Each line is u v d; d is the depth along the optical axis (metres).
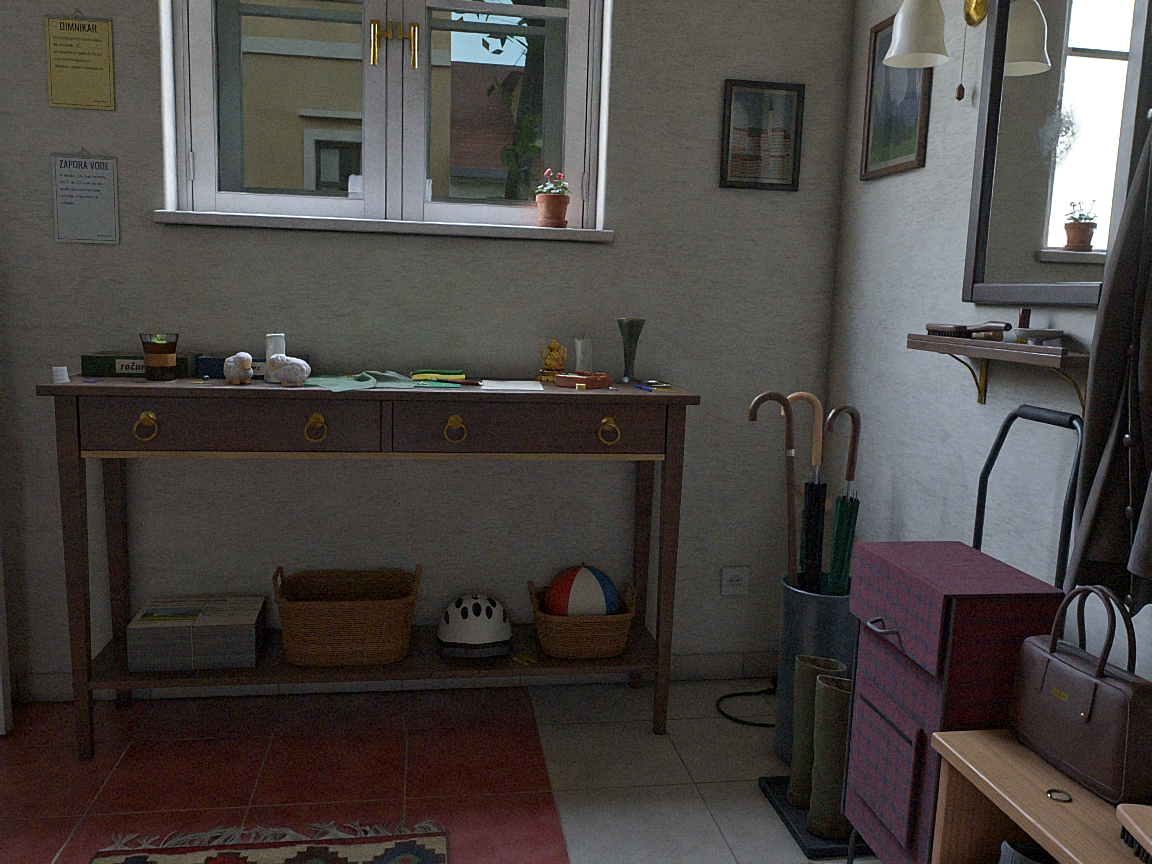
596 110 2.584
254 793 2.081
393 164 2.525
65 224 2.320
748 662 2.794
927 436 2.161
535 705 2.573
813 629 2.206
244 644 2.279
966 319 2.009
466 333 2.522
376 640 2.315
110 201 2.329
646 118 2.511
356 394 2.137
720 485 2.703
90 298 2.359
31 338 2.351
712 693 2.690
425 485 2.567
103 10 2.265
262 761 2.223
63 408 2.068
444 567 2.610
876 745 1.701
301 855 1.853
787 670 2.268
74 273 2.344
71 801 2.024
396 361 2.503
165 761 2.206
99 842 1.880
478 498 2.596
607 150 2.508
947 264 2.084
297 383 2.153
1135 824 1.147
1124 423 1.349
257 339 2.438
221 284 2.404
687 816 2.049
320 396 2.125
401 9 2.469
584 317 2.566
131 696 2.519
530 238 2.495
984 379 1.934
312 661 2.318
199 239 2.379
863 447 2.477
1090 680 1.289
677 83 2.509
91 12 2.262
